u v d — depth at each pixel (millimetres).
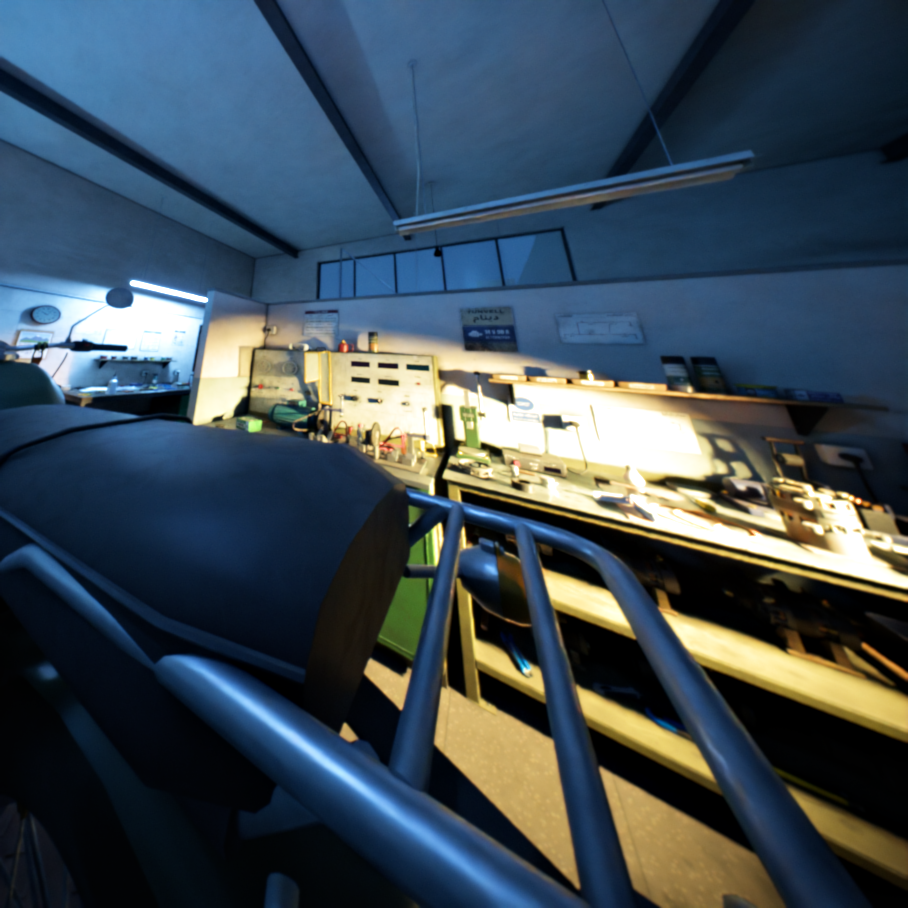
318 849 154
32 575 169
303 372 2237
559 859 704
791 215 2795
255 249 5982
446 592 147
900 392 1083
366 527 169
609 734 866
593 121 2514
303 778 82
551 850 717
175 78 2311
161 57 2151
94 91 2466
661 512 1018
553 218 3800
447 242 4421
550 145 2807
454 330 1922
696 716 98
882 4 1647
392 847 71
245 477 184
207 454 230
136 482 194
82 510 179
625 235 3380
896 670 786
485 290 1890
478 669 1135
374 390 1921
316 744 87
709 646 851
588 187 1310
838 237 2621
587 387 1379
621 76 2120
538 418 1576
